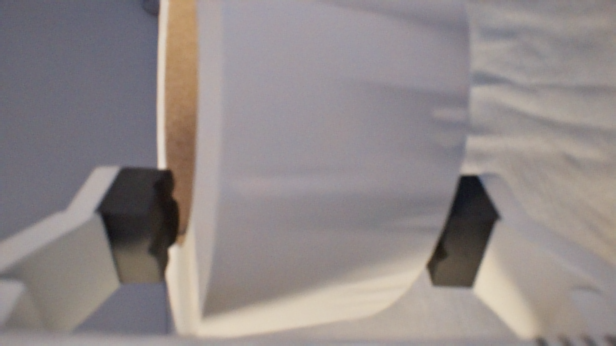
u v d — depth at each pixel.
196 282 0.080
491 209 0.082
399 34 0.068
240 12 0.059
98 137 0.717
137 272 0.086
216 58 0.061
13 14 0.695
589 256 0.071
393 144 0.069
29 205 0.599
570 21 0.357
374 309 0.096
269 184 0.064
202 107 0.072
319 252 0.073
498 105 0.385
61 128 0.677
